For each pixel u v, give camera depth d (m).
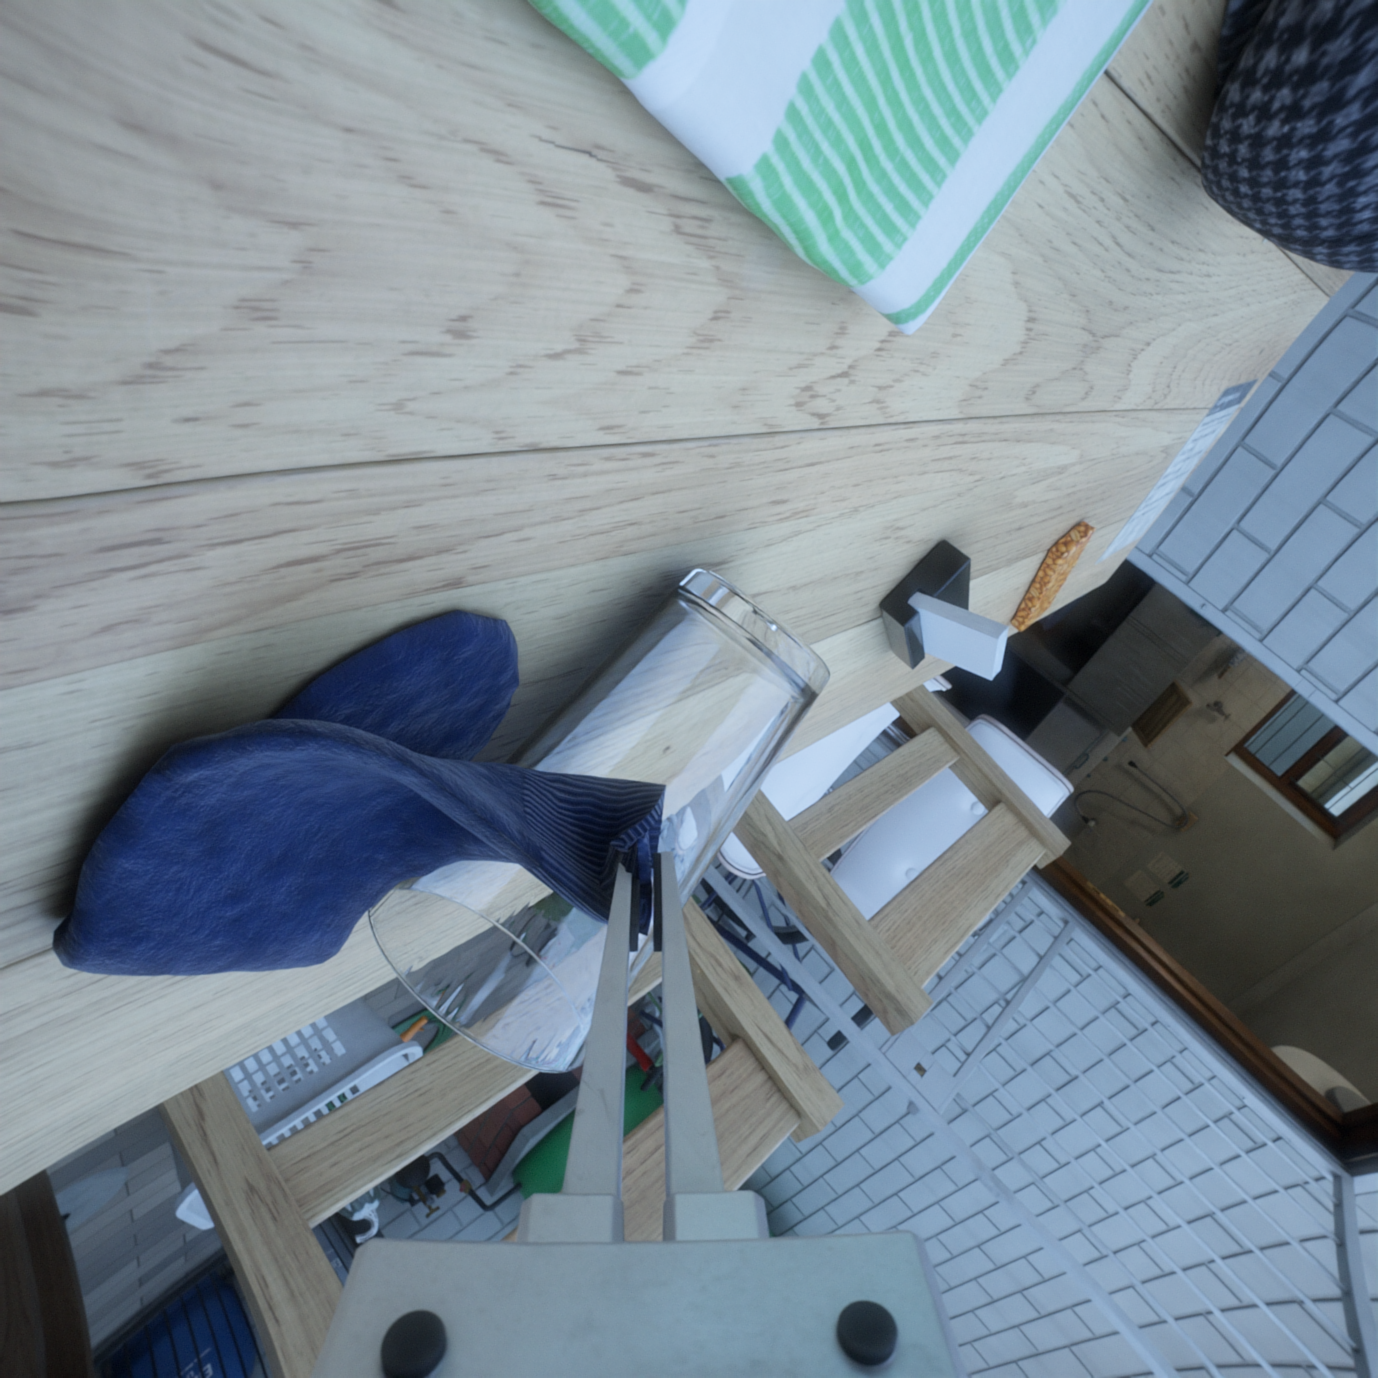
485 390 0.170
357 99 0.114
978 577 0.565
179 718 0.172
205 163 0.107
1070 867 2.517
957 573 0.441
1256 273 0.531
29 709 0.144
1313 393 1.636
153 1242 2.342
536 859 0.191
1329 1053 3.510
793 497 0.295
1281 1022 4.125
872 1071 3.008
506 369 0.170
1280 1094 2.169
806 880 0.757
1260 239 0.482
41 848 0.167
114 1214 2.030
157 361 0.121
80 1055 0.226
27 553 0.126
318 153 0.116
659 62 0.129
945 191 0.195
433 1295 0.082
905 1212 3.096
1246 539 1.799
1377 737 1.722
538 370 0.176
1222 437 1.774
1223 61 0.284
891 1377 0.076
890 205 0.189
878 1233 0.092
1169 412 0.628
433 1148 3.770
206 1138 0.427
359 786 0.208
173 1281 2.709
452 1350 0.077
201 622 0.160
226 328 0.125
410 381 0.156
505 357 0.167
